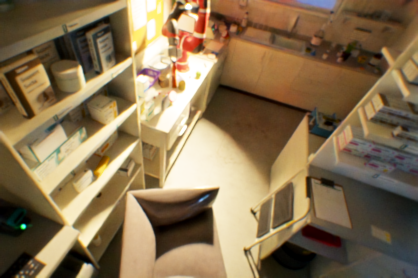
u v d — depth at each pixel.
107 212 1.621
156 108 1.886
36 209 1.124
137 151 1.821
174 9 1.803
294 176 1.772
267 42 3.224
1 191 1.105
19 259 1.019
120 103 1.417
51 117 0.827
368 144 1.250
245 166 2.747
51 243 1.093
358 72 2.972
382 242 1.330
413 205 1.548
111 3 0.946
